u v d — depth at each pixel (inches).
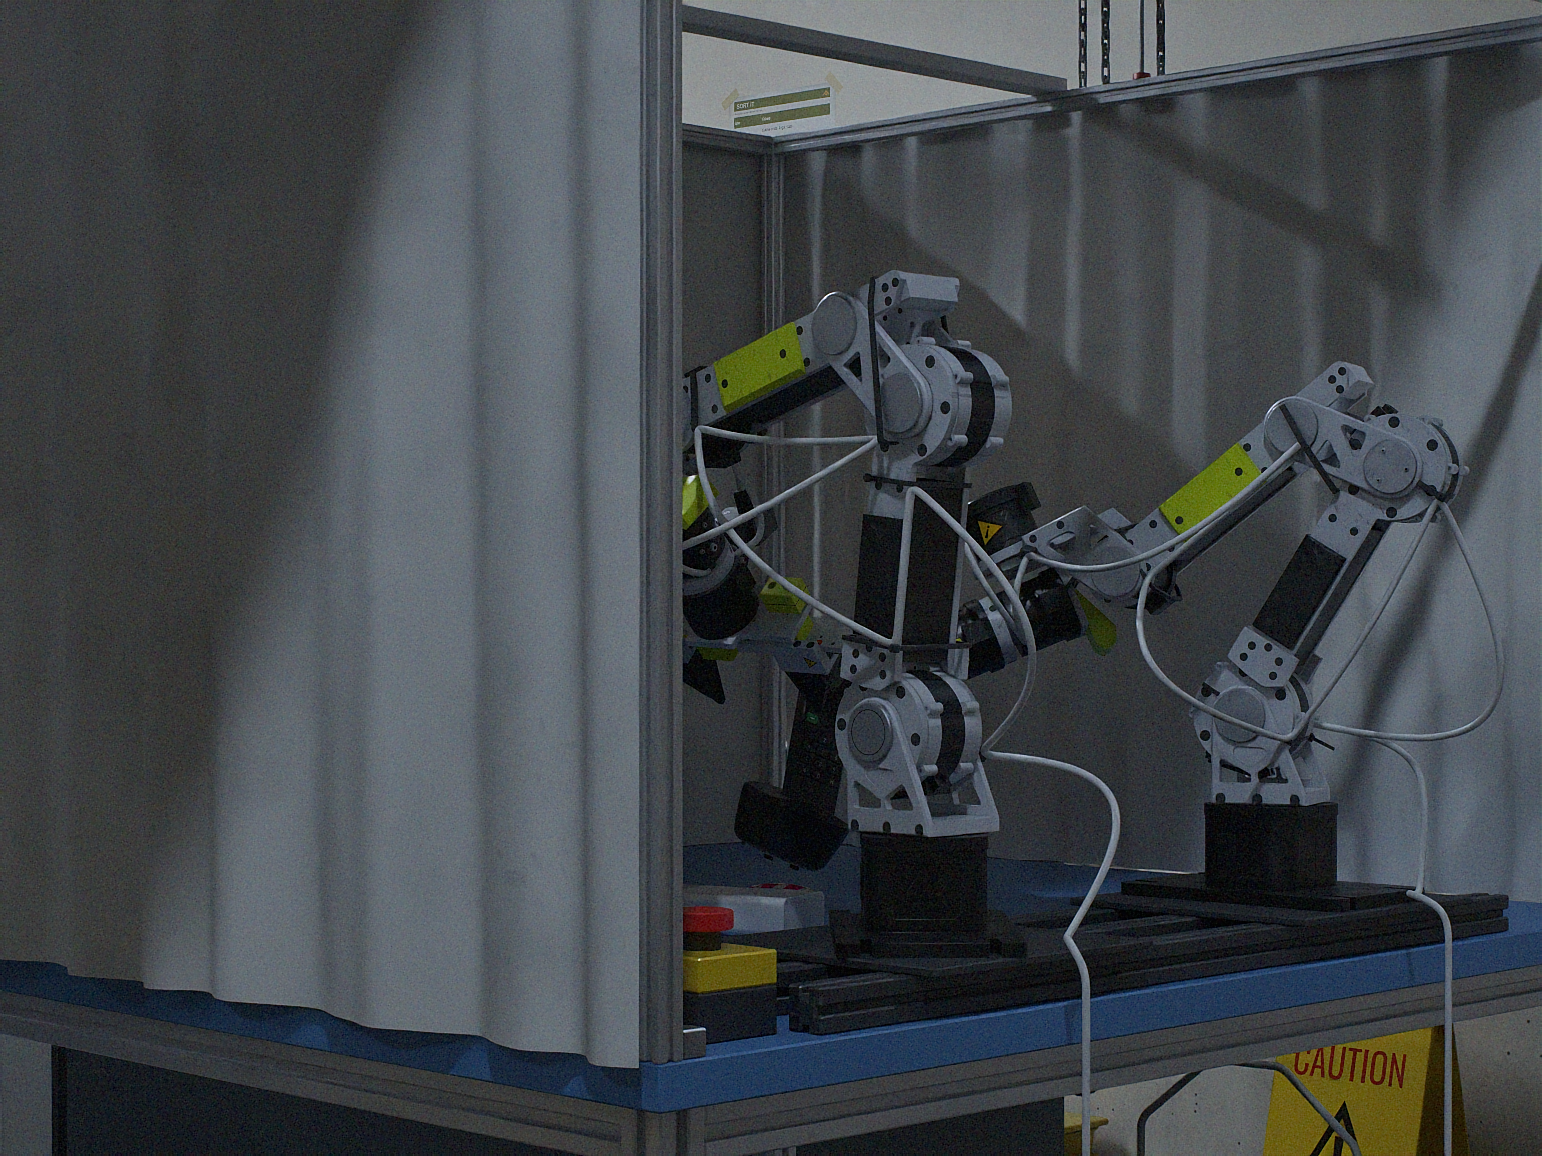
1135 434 117.75
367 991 74.18
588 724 68.43
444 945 73.11
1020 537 94.89
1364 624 110.30
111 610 83.61
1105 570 88.91
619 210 67.95
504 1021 70.96
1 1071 118.80
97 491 83.91
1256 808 90.42
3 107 88.25
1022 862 120.34
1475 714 106.85
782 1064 70.93
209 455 80.28
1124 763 118.31
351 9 75.37
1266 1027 85.51
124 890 83.28
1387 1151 176.67
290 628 78.00
